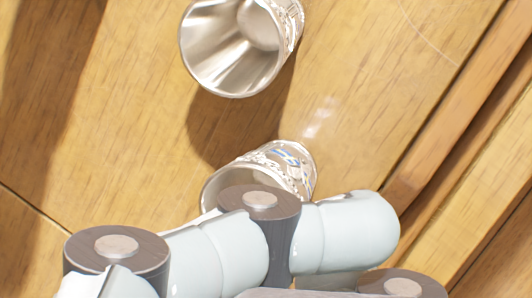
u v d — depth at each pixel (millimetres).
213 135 412
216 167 418
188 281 121
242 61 370
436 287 153
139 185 437
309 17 375
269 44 380
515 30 309
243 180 398
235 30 379
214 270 124
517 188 395
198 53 354
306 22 377
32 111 444
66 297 108
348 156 393
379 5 363
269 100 396
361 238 140
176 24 398
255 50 380
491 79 319
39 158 453
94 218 455
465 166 377
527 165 390
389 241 142
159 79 411
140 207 442
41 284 486
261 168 353
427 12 357
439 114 332
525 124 384
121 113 425
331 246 138
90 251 116
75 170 448
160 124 420
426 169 341
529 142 386
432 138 336
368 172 392
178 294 120
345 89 382
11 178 465
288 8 352
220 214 135
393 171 399
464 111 327
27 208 469
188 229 126
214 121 409
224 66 362
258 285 134
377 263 144
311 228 137
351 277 157
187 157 422
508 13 308
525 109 382
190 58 349
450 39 357
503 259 1164
